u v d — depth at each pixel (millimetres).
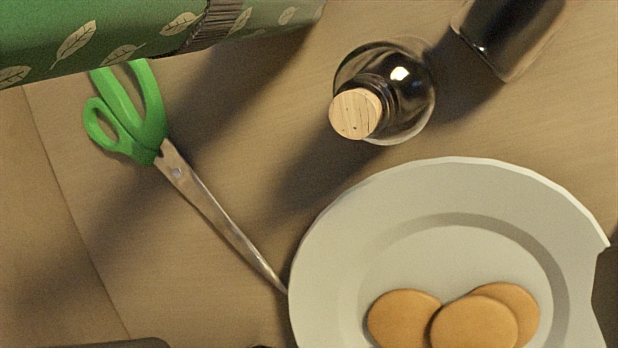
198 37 133
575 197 172
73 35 92
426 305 226
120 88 318
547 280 186
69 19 88
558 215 166
